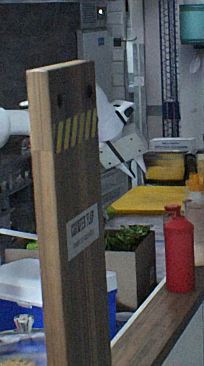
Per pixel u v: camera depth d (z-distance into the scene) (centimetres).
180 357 264.6
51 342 155.2
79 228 162.7
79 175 163.6
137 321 256.0
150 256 320.7
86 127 167.8
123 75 816.7
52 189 152.2
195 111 693.5
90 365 166.3
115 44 814.0
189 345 276.4
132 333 246.4
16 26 749.8
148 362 225.3
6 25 751.3
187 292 281.1
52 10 742.8
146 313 262.6
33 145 152.0
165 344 238.0
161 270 347.4
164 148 549.9
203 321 295.3
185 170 531.4
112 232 329.9
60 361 155.3
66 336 154.9
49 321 154.9
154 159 532.3
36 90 150.9
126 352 232.5
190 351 277.7
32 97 151.2
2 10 750.6
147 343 238.6
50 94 150.8
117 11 811.8
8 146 667.5
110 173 808.1
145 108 949.9
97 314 171.1
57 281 153.8
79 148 163.9
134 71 948.0
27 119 252.2
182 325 257.1
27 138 679.0
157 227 439.2
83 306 163.6
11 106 757.8
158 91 950.9
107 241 315.1
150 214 467.1
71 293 157.8
